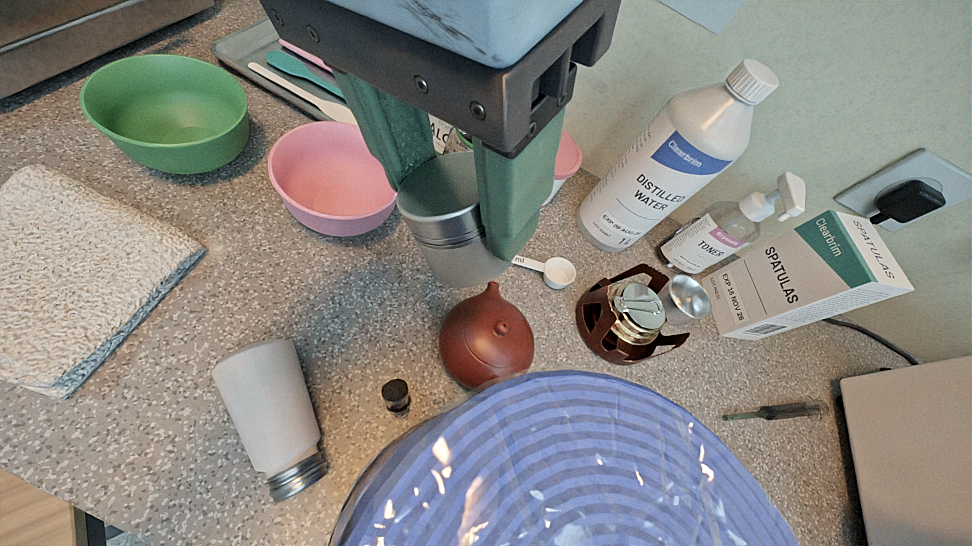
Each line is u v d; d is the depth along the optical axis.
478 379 0.298
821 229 0.369
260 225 0.357
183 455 0.259
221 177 0.369
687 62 0.406
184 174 0.359
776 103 0.402
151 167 0.326
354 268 0.363
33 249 0.275
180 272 0.311
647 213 0.402
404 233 0.400
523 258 0.416
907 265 0.478
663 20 0.387
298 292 0.336
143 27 0.401
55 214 0.288
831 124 0.397
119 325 0.271
